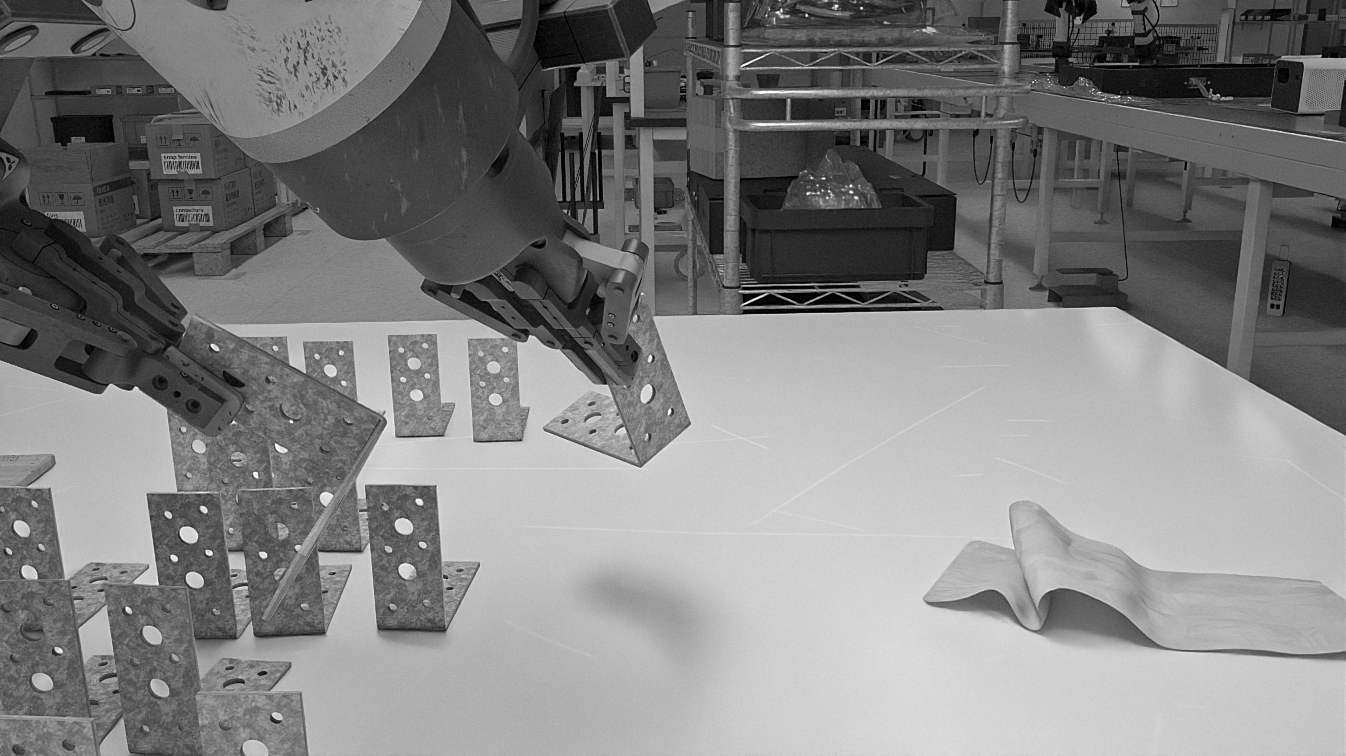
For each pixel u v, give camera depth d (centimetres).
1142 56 557.5
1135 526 83.8
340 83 42.6
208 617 68.8
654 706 62.2
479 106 47.0
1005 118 175.3
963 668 65.6
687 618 71.4
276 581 68.8
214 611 72.1
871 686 63.9
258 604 69.0
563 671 65.7
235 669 65.6
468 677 65.2
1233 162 328.5
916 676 64.8
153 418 109.1
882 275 198.4
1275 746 58.3
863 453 98.5
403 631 70.2
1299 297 484.5
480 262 51.7
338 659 67.2
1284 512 86.0
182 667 56.5
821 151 243.2
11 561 69.1
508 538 82.8
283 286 523.1
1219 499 88.4
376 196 46.6
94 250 51.8
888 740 59.1
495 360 100.0
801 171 247.5
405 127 45.0
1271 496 88.9
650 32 54.6
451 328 140.7
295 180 46.6
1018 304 477.0
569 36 54.0
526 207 51.6
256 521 67.6
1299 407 347.2
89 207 554.4
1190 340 421.0
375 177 45.9
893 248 197.2
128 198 587.4
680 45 1466.6
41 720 45.0
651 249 376.0
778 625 70.5
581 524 85.0
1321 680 64.1
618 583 76.0
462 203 49.4
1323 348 409.1
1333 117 316.7
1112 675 64.8
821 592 74.5
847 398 113.0
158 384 50.1
